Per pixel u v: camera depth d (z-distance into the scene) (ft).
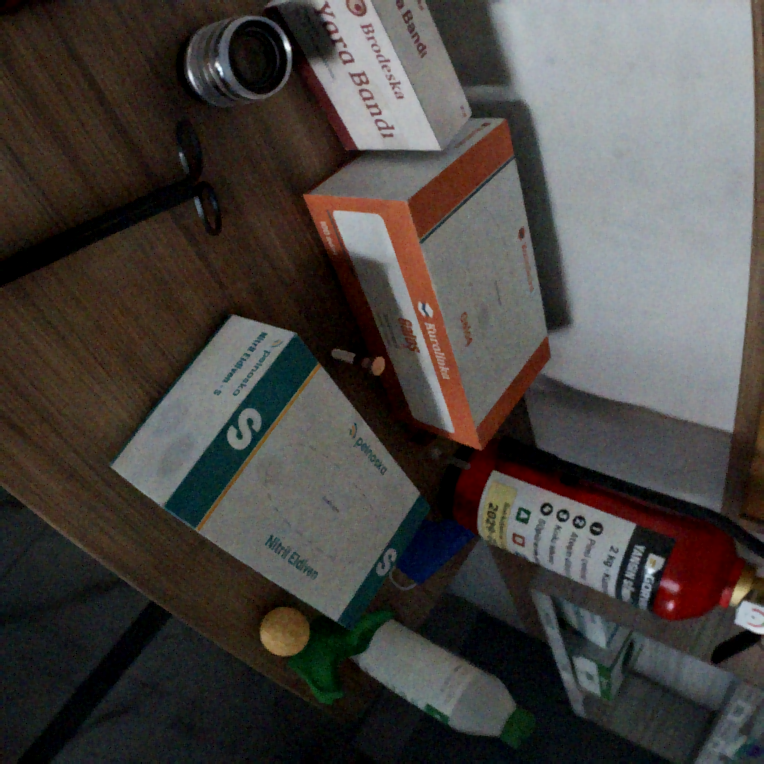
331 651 1.643
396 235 1.211
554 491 1.849
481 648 8.261
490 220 1.351
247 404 1.075
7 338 0.916
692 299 1.525
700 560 1.554
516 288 1.517
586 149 1.389
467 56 1.381
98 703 4.868
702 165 1.226
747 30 0.947
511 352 1.583
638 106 1.218
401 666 1.785
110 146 0.958
